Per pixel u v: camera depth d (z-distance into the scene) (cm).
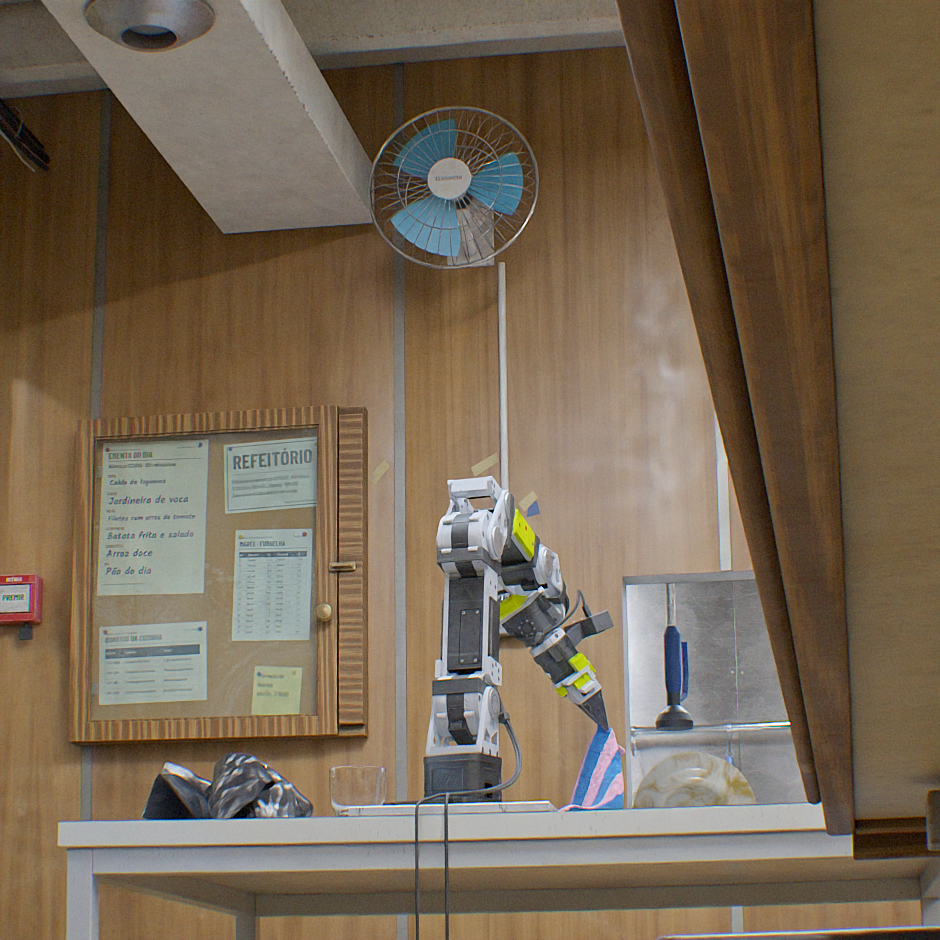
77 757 432.2
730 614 708.9
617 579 423.2
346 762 423.4
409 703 424.1
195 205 455.7
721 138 42.0
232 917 419.8
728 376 64.5
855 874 361.0
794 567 79.0
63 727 434.1
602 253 439.0
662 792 446.1
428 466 434.5
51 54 422.0
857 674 107.9
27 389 452.2
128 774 429.7
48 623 439.6
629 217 439.9
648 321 434.2
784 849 285.4
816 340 54.0
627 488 427.0
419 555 430.6
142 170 459.6
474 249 440.6
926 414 64.0
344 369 442.1
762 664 703.5
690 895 375.2
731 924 404.5
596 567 424.4
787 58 38.5
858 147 45.0
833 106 43.0
